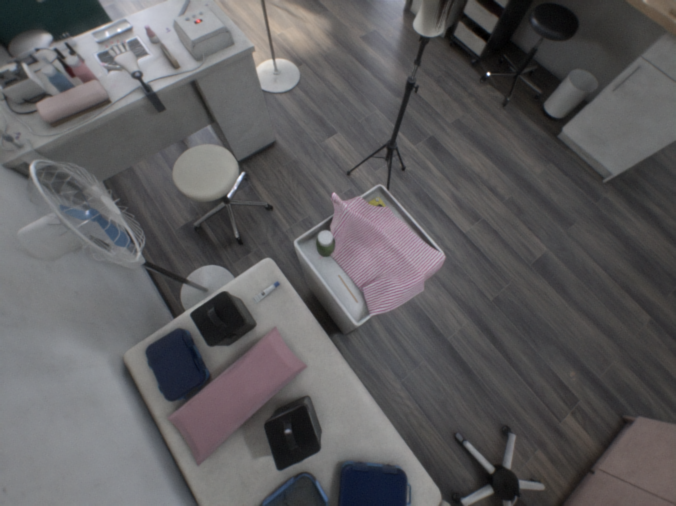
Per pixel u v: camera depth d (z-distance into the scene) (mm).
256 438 916
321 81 2313
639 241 1985
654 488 1192
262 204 1831
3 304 740
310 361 998
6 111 1178
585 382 1665
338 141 2129
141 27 1370
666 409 1636
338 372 991
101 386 862
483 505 1447
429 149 2147
